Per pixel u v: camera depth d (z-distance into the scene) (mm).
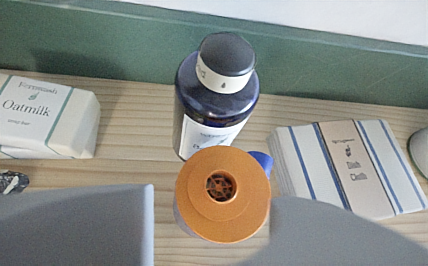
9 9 178
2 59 230
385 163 240
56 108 182
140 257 81
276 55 226
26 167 211
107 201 63
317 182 217
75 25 192
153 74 253
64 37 204
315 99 304
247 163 144
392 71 249
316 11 199
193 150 192
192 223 124
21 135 169
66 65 239
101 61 233
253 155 153
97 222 60
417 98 300
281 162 231
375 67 243
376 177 230
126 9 185
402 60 233
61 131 177
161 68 244
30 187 204
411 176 239
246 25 201
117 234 67
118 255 68
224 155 144
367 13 201
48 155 205
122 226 69
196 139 169
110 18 186
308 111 293
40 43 211
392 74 254
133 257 74
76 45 213
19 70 247
